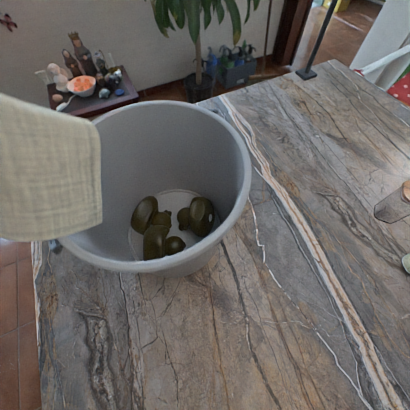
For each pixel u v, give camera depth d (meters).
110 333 0.396
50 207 0.209
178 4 1.100
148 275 0.448
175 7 1.118
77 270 0.454
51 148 0.190
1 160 0.166
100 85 1.448
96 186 0.247
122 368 0.370
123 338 0.392
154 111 0.362
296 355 0.375
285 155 0.608
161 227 0.420
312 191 0.546
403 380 0.357
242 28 1.959
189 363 0.372
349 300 0.418
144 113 0.362
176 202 0.530
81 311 0.415
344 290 0.427
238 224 0.503
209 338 0.390
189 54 1.936
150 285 0.438
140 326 0.401
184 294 0.428
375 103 0.722
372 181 0.560
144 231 0.443
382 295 0.422
